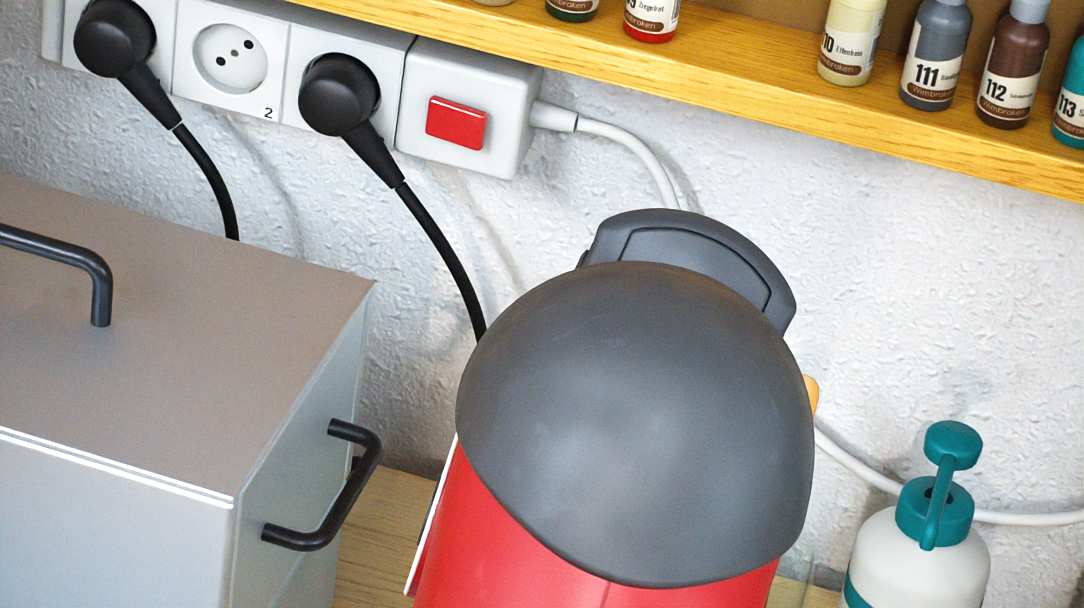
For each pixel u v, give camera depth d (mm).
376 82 1460
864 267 1491
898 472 1552
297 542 1258
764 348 748
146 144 1565
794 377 757
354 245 1565
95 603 1252
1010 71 1351
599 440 728
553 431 732
